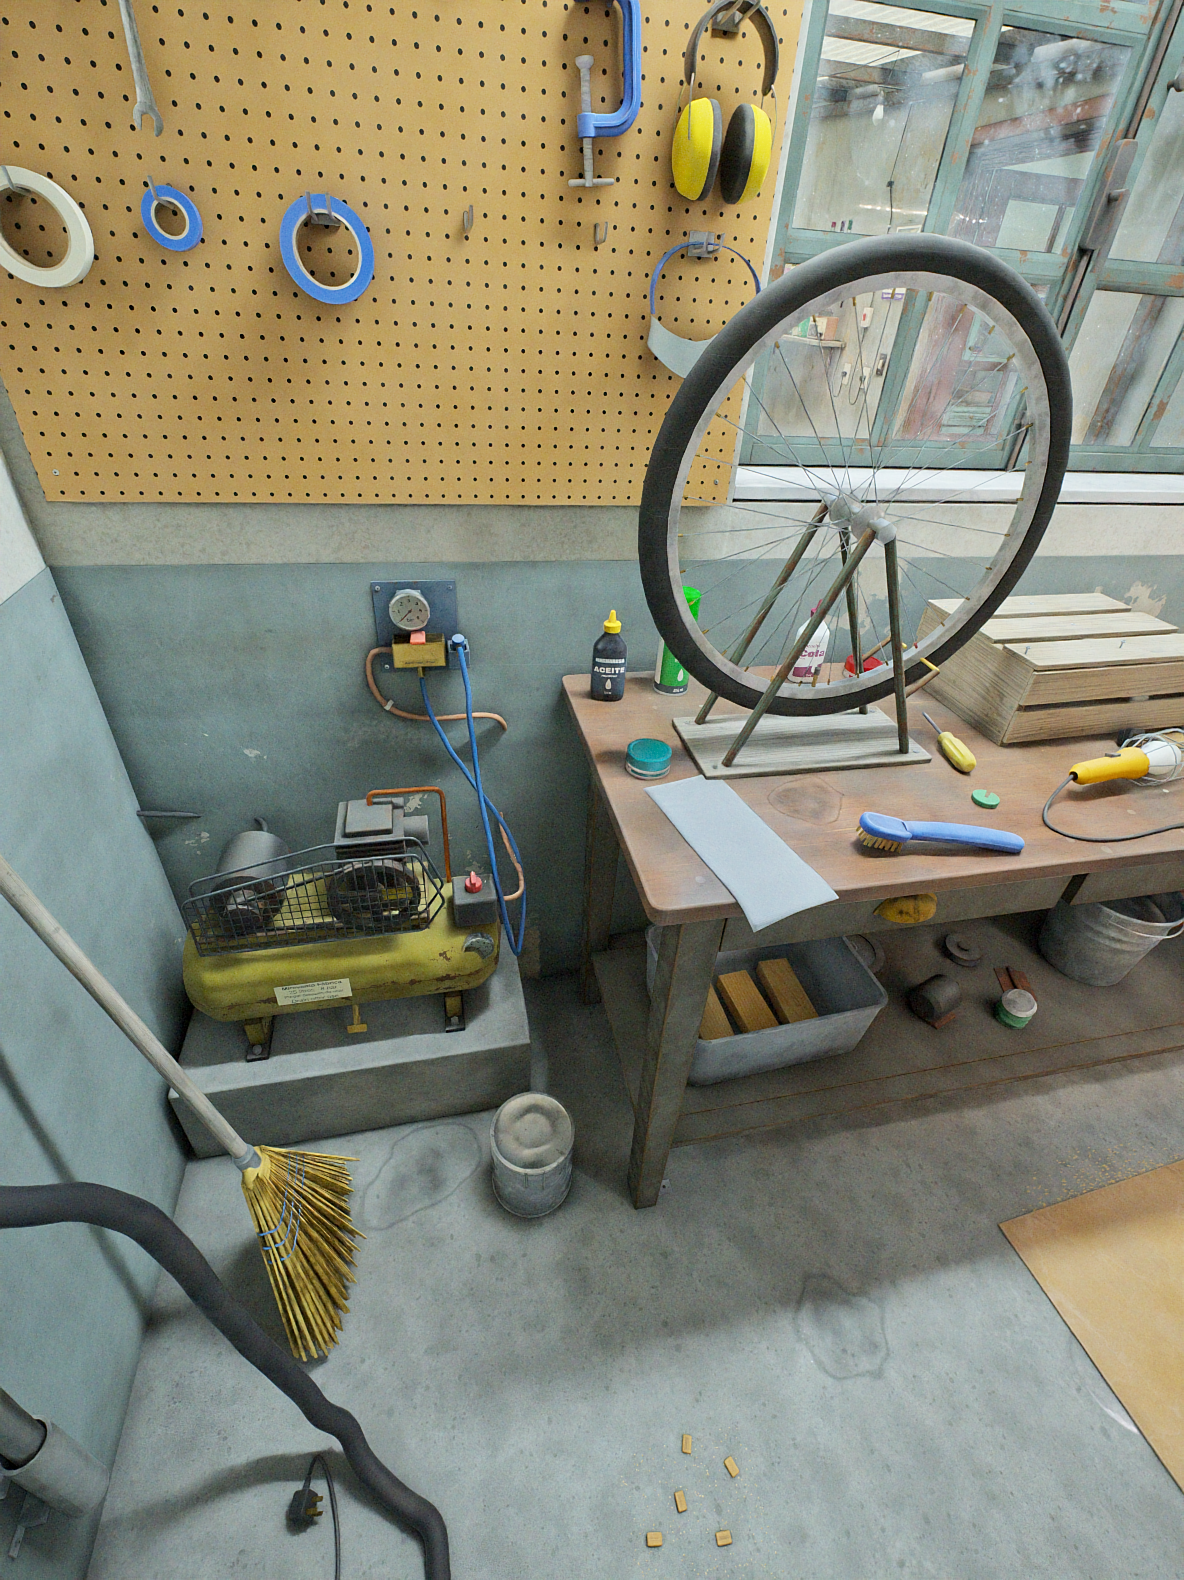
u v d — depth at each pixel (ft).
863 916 3.403
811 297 2.710
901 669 3.563
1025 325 2.935
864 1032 4.835
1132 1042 5.177
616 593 4.304
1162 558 5.050
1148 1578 3.418
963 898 3.496
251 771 4.447
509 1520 3.449
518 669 4.449
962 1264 4.499
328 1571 3.279
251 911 3.981
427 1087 4.842
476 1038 4.802
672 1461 3.659
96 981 2.823
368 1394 3.804
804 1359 4.045
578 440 3.706
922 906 3.351
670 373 3.621
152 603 3.769
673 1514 3.500
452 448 3.598
